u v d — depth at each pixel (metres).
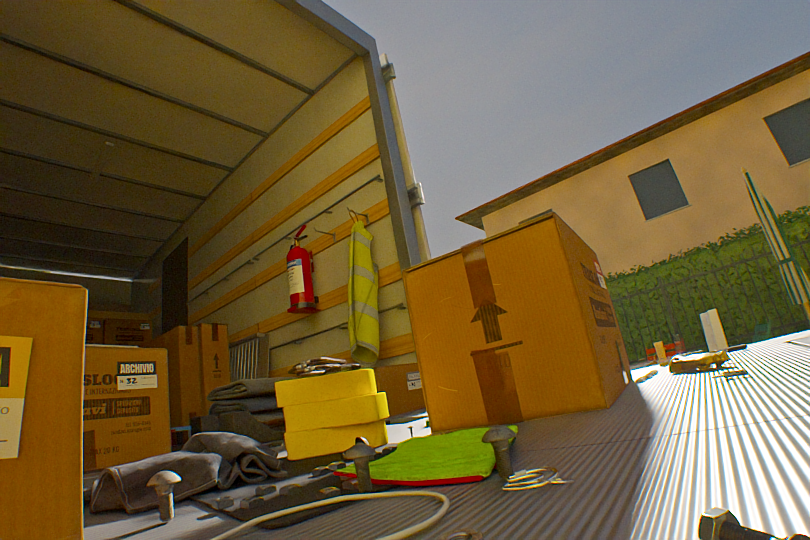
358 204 2.255
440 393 0.763
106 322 3.904
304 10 1.958
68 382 0.227
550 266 0.675
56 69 2.057
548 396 0.637
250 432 1.082
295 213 2.655
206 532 0.291
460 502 0.289
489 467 0.341
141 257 4.763
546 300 0.669
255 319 2.837
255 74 2.491
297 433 0.648
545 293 0.673
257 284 2.846
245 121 2.908
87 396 0.842
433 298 0.809
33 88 2.132
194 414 2.317
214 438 0.520
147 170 3.197
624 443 0.349
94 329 3.792
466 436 0.488
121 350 0.943
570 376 0.621
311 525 0.286
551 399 0.633
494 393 0.696
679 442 0.302
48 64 2.011
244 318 2.950
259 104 2.768
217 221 3.537
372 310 1.815
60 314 0.237
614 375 0.696
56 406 0.218
